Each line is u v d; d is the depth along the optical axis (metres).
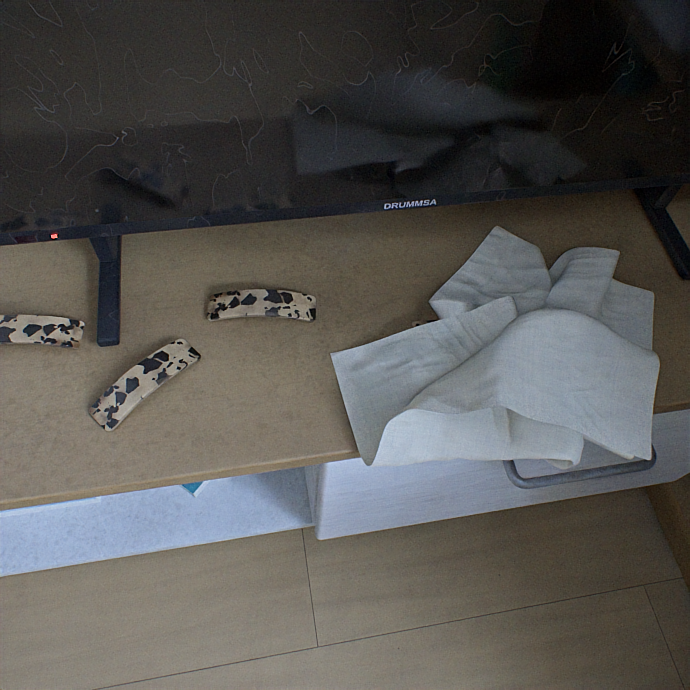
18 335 0.490
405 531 0.886
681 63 0.446
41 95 0.380
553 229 0.604
